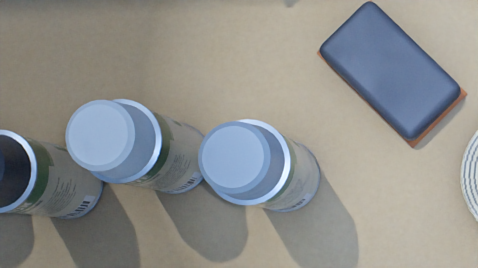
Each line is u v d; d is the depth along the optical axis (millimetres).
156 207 991
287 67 1006
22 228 990
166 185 925
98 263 985
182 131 922
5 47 1013
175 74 1007
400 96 971
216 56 1009
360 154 995
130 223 990
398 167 993
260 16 1013
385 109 971
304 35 1010
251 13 1013
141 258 985
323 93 1003
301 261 983
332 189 991
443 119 998
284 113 1001
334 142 997
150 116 843
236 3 1015
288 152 838
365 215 988
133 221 990
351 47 978
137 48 1011
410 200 989
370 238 985
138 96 1005
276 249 985
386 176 992
